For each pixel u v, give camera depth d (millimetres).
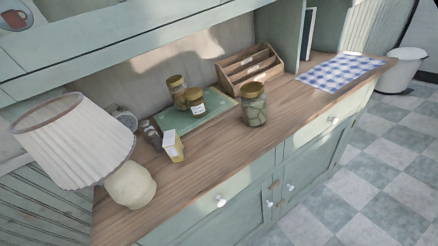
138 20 333
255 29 791
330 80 630
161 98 736
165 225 462
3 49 270
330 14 715
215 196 518
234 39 768
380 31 1438
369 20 1274
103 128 290
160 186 458
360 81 586
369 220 976
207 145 532
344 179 1169
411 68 1457
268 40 755
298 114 537
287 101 599
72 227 872
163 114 702
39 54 290
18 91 301
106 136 290
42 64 298
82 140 263
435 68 1562
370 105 1608
